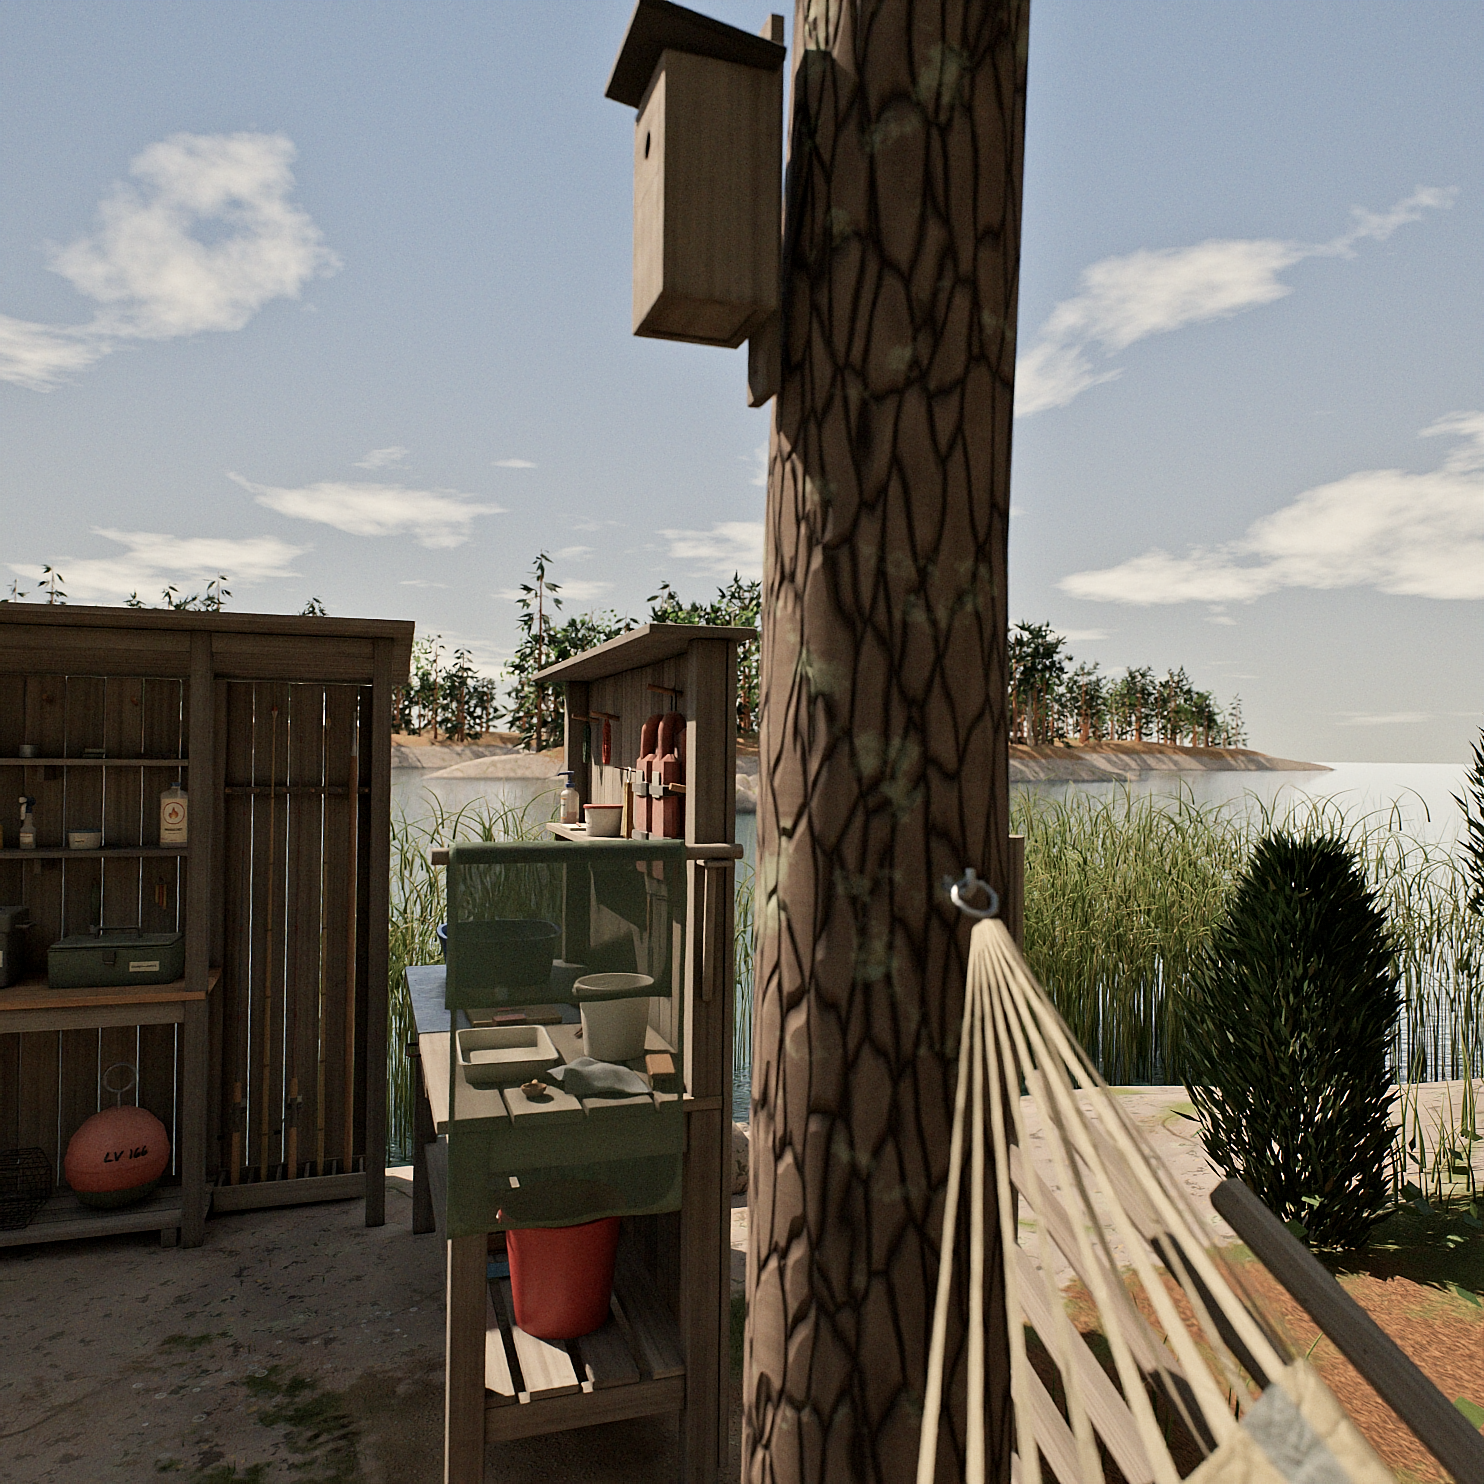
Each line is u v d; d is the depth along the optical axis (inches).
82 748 149.91
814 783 48.05
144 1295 125.00
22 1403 104.21
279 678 157.77
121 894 151.29
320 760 159.35
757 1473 49.23
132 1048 151.61
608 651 104.67
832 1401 46.98
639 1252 117.94
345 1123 153.30
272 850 154.26
